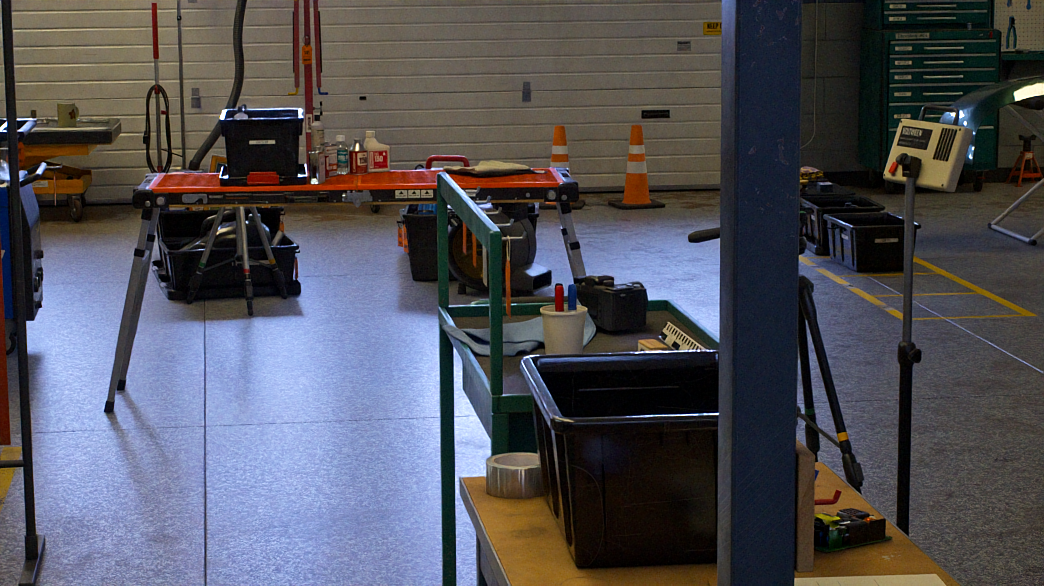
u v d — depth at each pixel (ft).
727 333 6.562
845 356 27.504
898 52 42.279
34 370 27.014
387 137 42.720
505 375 12.881
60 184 39.769
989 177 44.707
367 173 25.484
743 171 6.411
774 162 6.419
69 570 18.780
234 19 40.670
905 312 15.844
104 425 24.087
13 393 25.727
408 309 30.967
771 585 6.637
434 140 42.857
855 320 29.898
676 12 43.095
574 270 25.942
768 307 6.490
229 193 24.357
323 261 35.270
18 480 21.775
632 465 10.001
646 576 10.021
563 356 11.328
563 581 9.956
